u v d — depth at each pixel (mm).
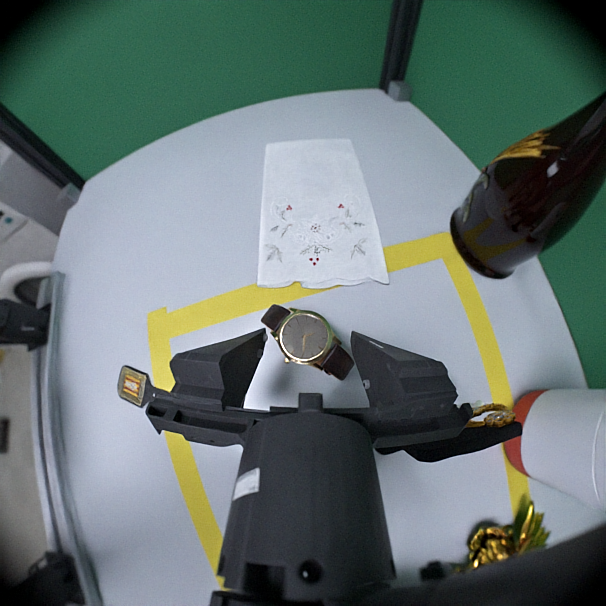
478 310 211
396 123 314
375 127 310
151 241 271
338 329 219
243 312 230
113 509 171
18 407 1047
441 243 237
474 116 227
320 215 248
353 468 60
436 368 97
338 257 232
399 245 239
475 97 206
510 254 169
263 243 245
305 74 317
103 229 294
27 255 480
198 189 290
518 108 159
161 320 235
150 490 180
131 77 223
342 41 257
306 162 275
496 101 181
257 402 205
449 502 157
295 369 211
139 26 162
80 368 227
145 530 164
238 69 279
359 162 282
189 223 272
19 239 418
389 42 253
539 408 134
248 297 234
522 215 131
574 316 180
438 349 205
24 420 1013
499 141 210
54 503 153
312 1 189
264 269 235
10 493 829
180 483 182
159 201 293
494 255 186
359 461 64
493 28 127
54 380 218
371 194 263
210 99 321
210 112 349
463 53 179
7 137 178
